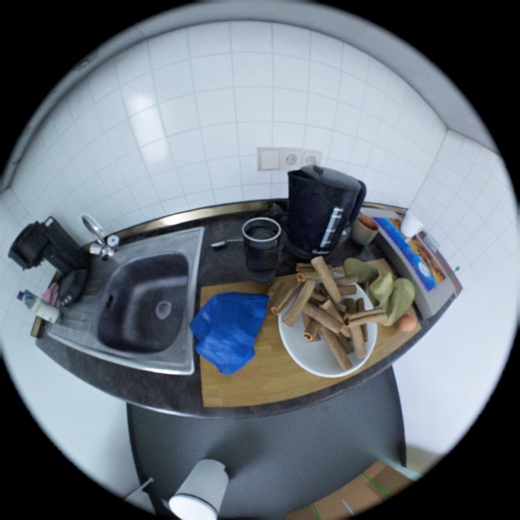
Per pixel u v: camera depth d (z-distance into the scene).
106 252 0.350
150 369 0.188
